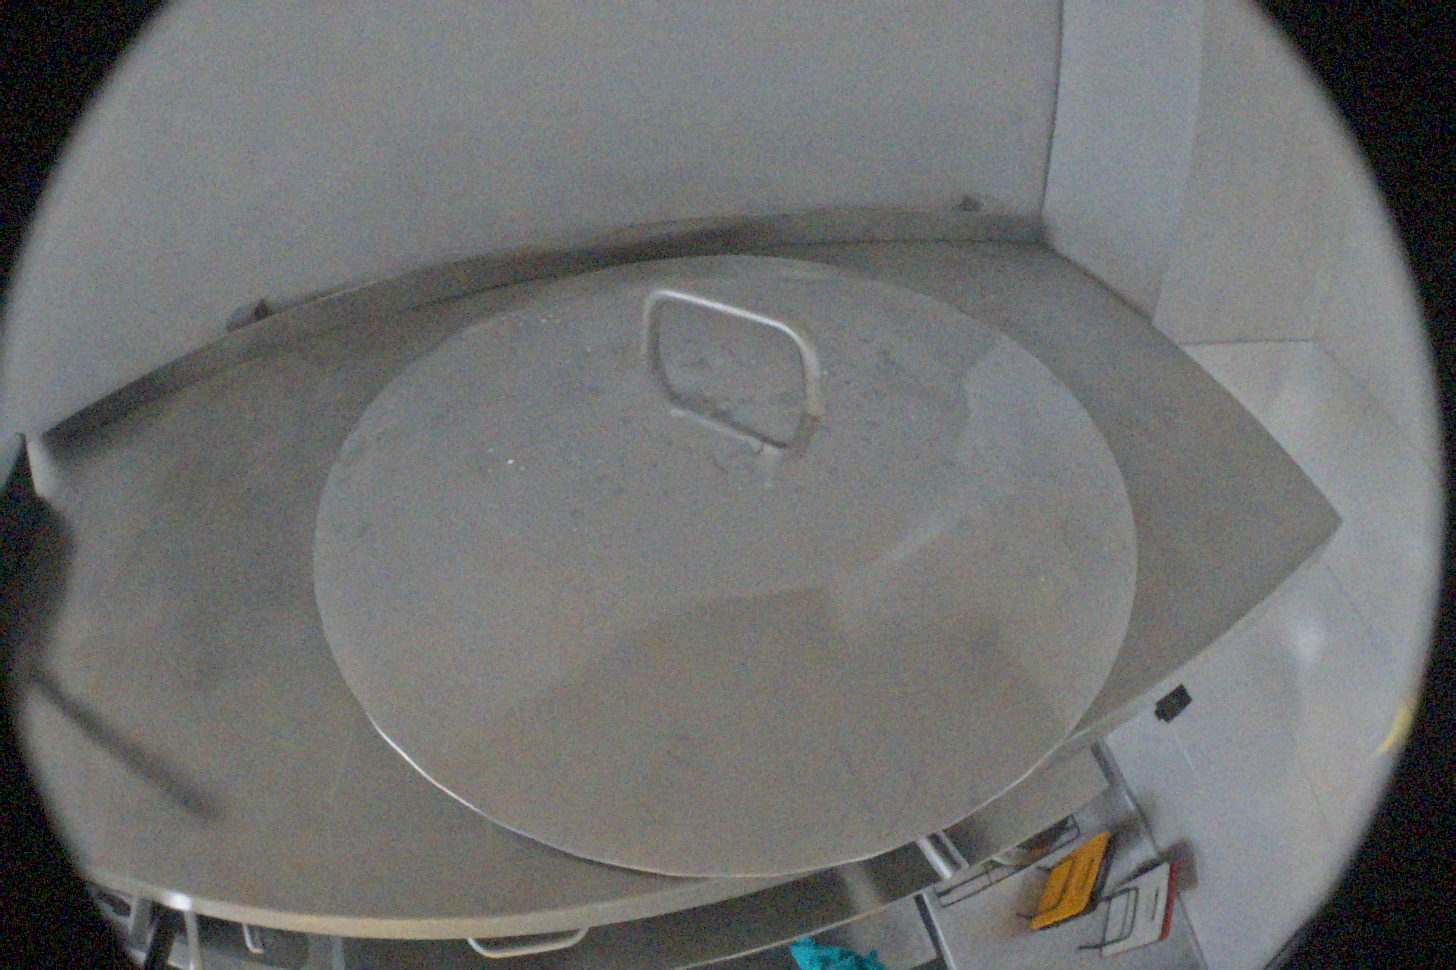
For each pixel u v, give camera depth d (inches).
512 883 5.70
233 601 8.47
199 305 14.68
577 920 6.03
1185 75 11.07
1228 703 33.88
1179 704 38.37
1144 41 11.94
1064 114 17.84
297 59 10.94
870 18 15.07
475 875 5.72
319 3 9.92
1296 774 24.50
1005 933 40.93
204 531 9.75
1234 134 12.10
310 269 15.87
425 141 14.64
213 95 10.18
